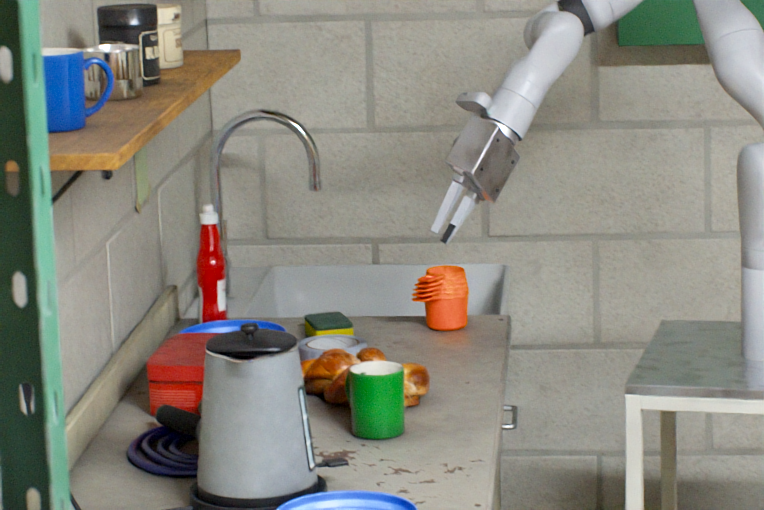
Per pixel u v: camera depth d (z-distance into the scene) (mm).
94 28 3436
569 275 4526
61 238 3188
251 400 2817
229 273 4246
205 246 3750
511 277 4536
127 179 3671
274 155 4521
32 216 1153
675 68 4422
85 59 2785
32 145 1148
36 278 1160
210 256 3746
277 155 4521
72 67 2751
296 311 4535
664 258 4503
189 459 3079
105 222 3494
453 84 4464
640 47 4419
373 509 2839
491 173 3425
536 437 4601
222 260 3760
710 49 3492
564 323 4548
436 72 4462
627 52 4423
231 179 4539
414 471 3030
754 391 3277
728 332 3610
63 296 3198
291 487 2847
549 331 4554
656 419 4574
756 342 3428
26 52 1138
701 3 3546
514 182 4494
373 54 4464
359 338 3573
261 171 4532
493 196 3466
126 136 2717
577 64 4436
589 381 4568
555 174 4484
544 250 4520
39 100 1164
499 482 3902
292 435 2845
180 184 4157
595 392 4572
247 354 2836
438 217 3398
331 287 4521
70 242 3244
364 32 4457
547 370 4570
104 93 2797
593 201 4490
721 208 4472
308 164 4520
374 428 3171
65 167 2604
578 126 4463
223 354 2827
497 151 3411
